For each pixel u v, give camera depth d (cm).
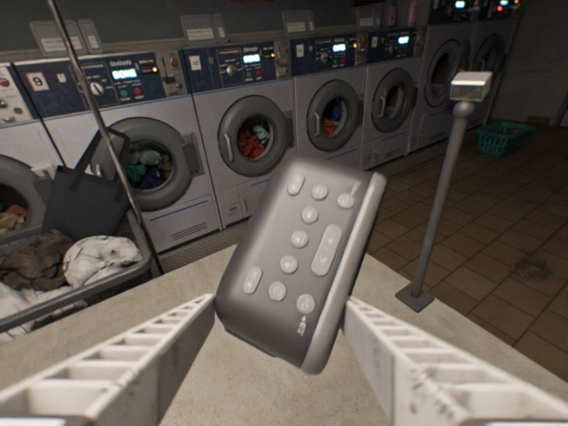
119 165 94.6
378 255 181.9
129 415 7.3
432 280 160.1
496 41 278.1
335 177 16.8
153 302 69.0
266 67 165.1
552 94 355.8
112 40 240.4
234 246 85.6
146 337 10.1
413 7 220.5
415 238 193.5
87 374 8.0
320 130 200.7
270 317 14.5
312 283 14.8
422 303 60.6
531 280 154.2
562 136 332.6
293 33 186.8
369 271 71.8
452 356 9.0
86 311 68.3
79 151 132.0
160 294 71.1
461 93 39.7
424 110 268.7
